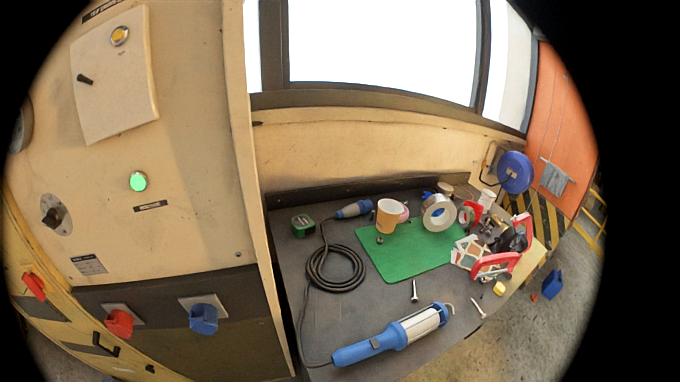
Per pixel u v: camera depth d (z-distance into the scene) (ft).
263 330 1.602
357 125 2.391
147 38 0.381
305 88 2.007
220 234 0.984
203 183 0.807
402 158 2.866
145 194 0.744
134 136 0.592
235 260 1.114
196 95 0.595
